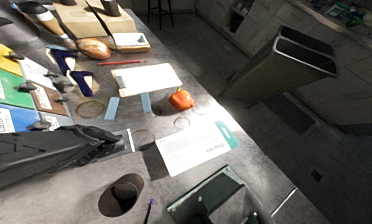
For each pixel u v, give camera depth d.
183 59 1.687
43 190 0.228
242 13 1.720
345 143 1.535
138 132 0.312
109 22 0.411
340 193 1.203
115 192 0.247
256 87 1.040
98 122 0.304
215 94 1.497
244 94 1.215
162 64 0.438
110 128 0.303
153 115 0.342
